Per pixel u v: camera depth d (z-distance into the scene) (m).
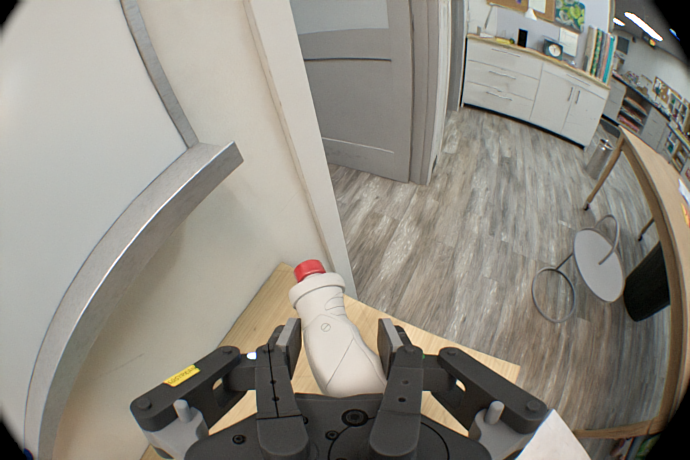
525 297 0.970
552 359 0.723
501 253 1.159
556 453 0.146
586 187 1.303
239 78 0.210
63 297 0.099
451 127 2.001
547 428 0.196
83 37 0.057
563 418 0.493
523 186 1.430
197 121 0.192
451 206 1.425
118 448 0.130
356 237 1.395
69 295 0.099
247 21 0.180
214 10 0.144
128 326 0.175
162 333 0.219
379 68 1.071
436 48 0.856
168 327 0.226
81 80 0.075
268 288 0.364
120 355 0.165
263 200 0.314
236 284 0.318
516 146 1.727
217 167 0.151
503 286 1.041
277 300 0.349
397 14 0.777
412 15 0.773
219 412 0.069
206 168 0.143
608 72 0.848
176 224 0.136
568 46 1.019
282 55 0.229
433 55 0.892
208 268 0.265
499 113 2.065
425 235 1.327
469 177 1.561
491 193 1.438
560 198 1.298
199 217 0.233
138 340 0.188
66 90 0.067
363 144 1.556
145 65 0.114
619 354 0.518
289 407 0.054
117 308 0.162
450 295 1.082
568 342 0.737
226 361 0.082
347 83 1.242
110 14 0.064
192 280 0.247
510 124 1.965
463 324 0.977
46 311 0.081
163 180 0.159
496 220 1.299
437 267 1.191
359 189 1.639
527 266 1.071
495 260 1.142
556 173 1.456
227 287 0.303
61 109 0.070
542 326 0.847
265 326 0.324
